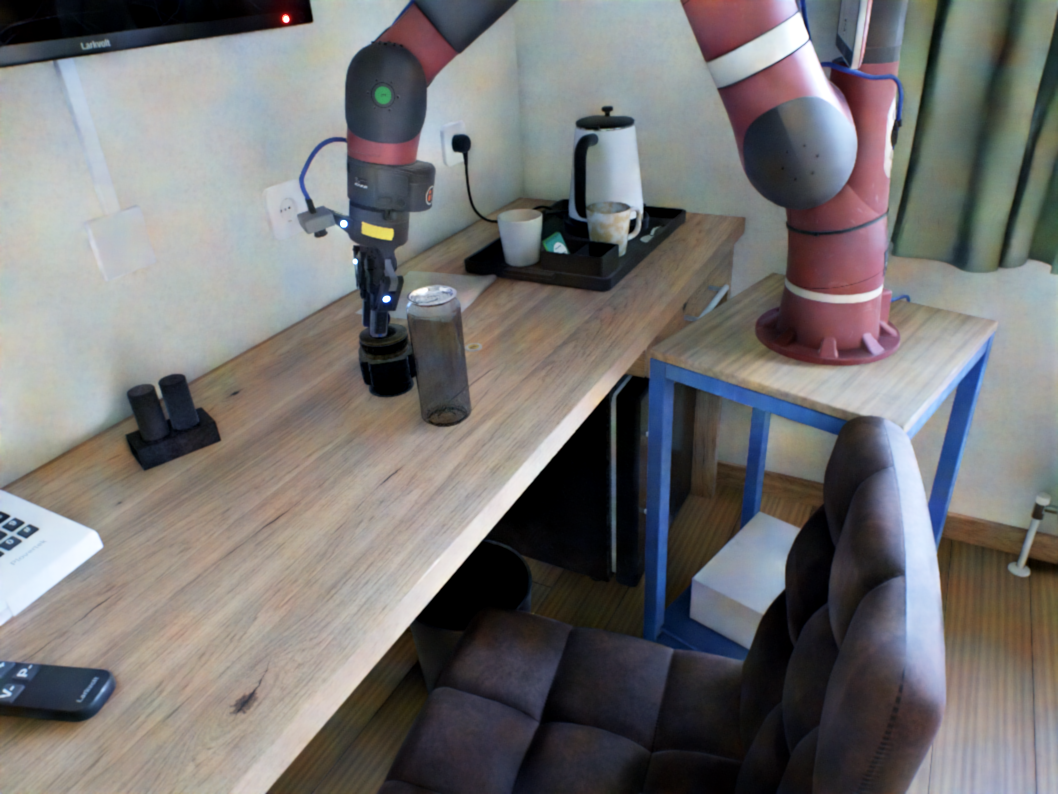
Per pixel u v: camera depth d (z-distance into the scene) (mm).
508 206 1858
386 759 1428
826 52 1519
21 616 739
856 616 526
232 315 1220
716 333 1223
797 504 2003
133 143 1020
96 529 851
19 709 625
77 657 690
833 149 857
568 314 1283
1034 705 1448
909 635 492
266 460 952
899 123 1038
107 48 890
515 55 1817
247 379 1145
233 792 571
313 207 930
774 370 1107
